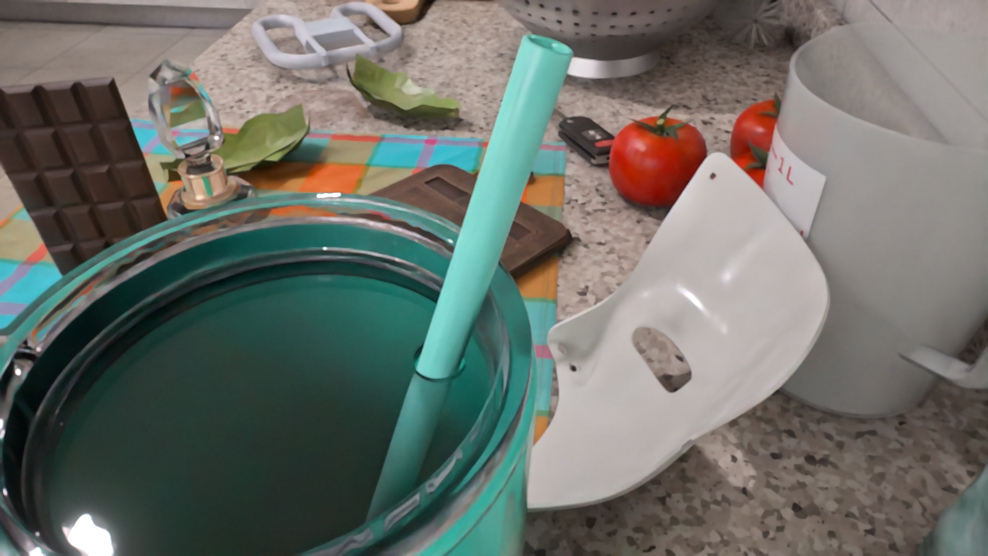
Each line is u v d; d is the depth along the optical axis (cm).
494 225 10.3
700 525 28.2
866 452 30.9
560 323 34.2
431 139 54.4
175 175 46.1
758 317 28.2
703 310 30.7
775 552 27.3
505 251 40.9
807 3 65.3
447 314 11.3
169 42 315.8
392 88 60.3
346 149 53.3
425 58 67.6
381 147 53.4
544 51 8.9
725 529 28.1
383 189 46.4
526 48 9.0
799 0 67.7
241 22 76.3
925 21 46.7
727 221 31.1
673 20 56.4
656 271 32.7
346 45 67.5
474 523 9.2
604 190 48.3
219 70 65.8
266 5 80.8
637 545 27.6
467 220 10.5
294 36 72.8
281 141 52.8
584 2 54.6
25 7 336.1
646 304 32.1
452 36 72.3
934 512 28.6
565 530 28.1
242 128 52.4
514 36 72.0
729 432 31.9
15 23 337.3
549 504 23.1
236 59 67.9
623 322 32.2
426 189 46.4
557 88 9.3
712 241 31.5
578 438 30.4
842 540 27.7
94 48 310.7
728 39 70.6
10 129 35.3
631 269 41.4
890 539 27.7
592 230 44.6
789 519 28.4
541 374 34.7
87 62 297.9
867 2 56.2
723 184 31.3
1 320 38.4
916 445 31.2
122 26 332.9
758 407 33.0
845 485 29.6
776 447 31.2
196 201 23.7
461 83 62.9
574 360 35.1
